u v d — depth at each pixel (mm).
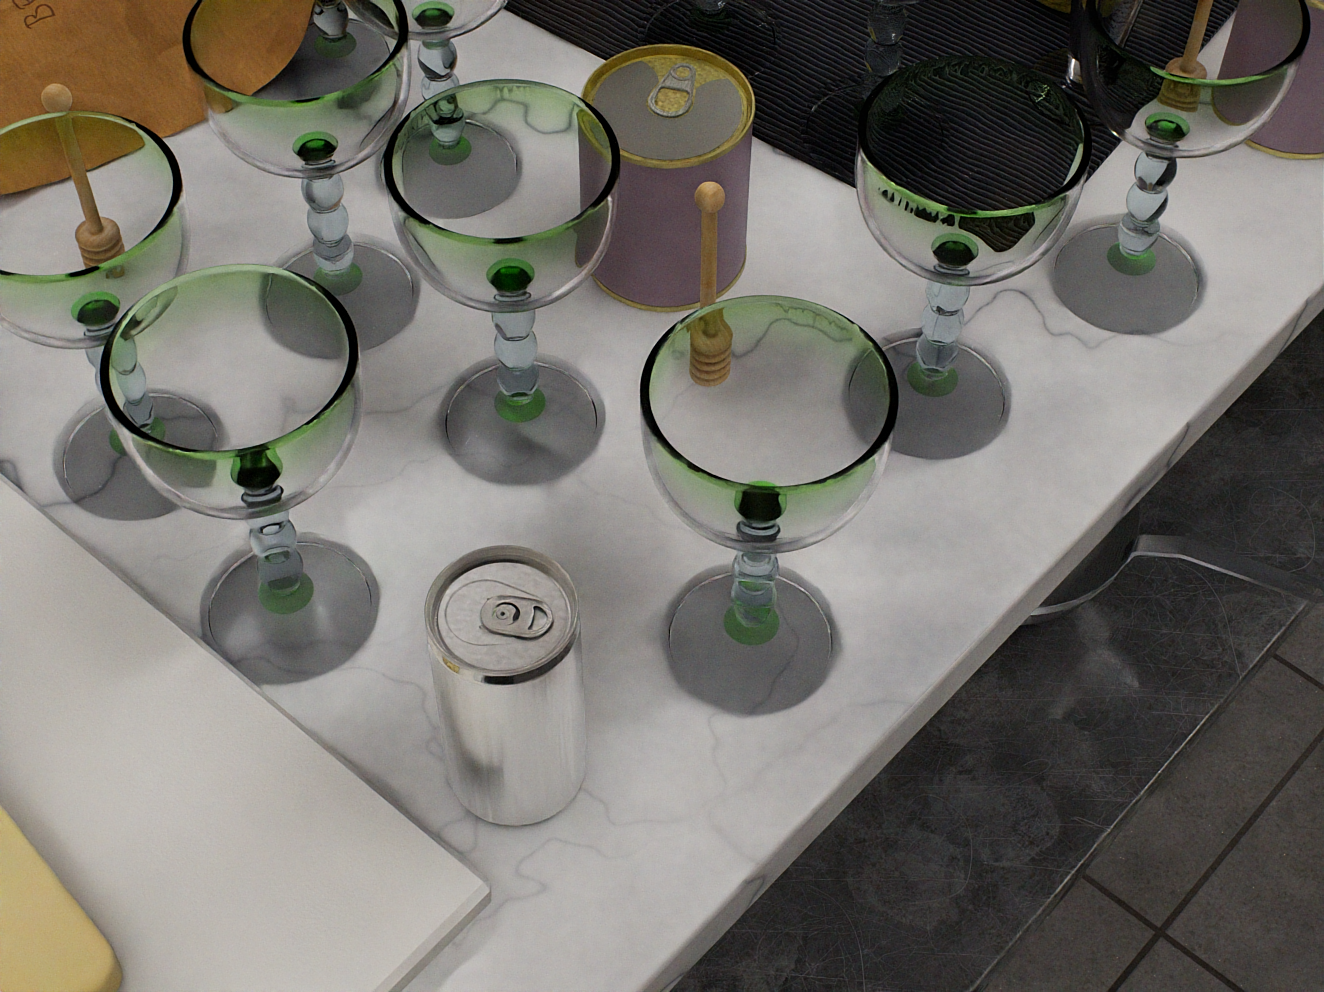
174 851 753
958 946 1504
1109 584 1610
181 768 774
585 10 1052
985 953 1501
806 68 1027
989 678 1642
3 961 707
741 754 796
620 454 884
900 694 813
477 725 717
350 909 740
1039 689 1636
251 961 728
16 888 723
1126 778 1589
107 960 708
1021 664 1650
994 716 1621
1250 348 923
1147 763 1597
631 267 915
